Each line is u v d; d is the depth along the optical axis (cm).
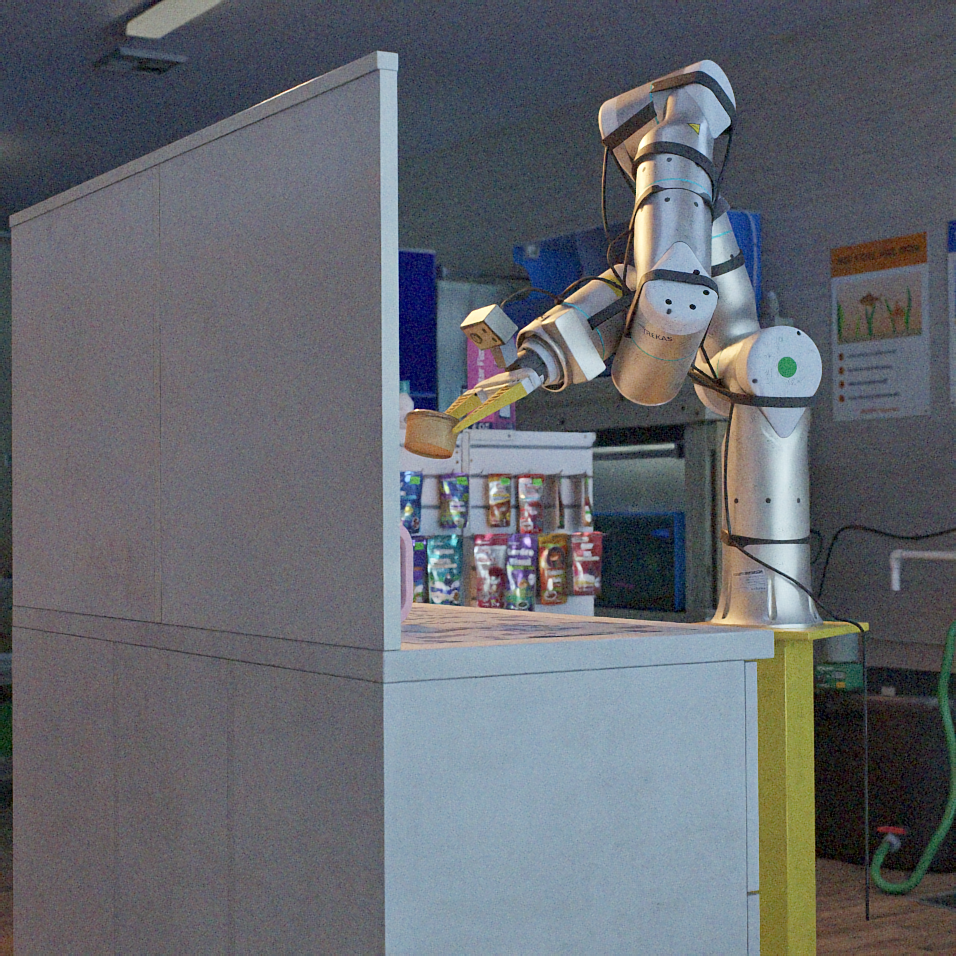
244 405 205.7
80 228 250.9
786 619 254.4
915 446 599.6
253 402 203.7
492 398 236.2
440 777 181.4
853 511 624.0
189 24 637.5
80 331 250.8
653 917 195.3
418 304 749.5
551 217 779.0
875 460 615.2
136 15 624.9
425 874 180.3
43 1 607.6
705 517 617.6
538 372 241.9
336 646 186.6
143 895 230.6
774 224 658.5
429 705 180.9
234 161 208.1
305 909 192.3
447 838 181.7
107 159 878.5
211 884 212.8
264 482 201.2
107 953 241.3
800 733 258.8
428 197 866.5
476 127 812.0
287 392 196.4
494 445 460.5
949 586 586.9
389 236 179.4
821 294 637.7
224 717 209.8
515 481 462.2
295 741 194.4
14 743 274.3
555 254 742.9
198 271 216.7
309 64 695.7
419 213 873.6
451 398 753.1
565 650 189.8
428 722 180.8
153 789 227.9
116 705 238.7
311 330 191.6
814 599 255.8
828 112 634.9
